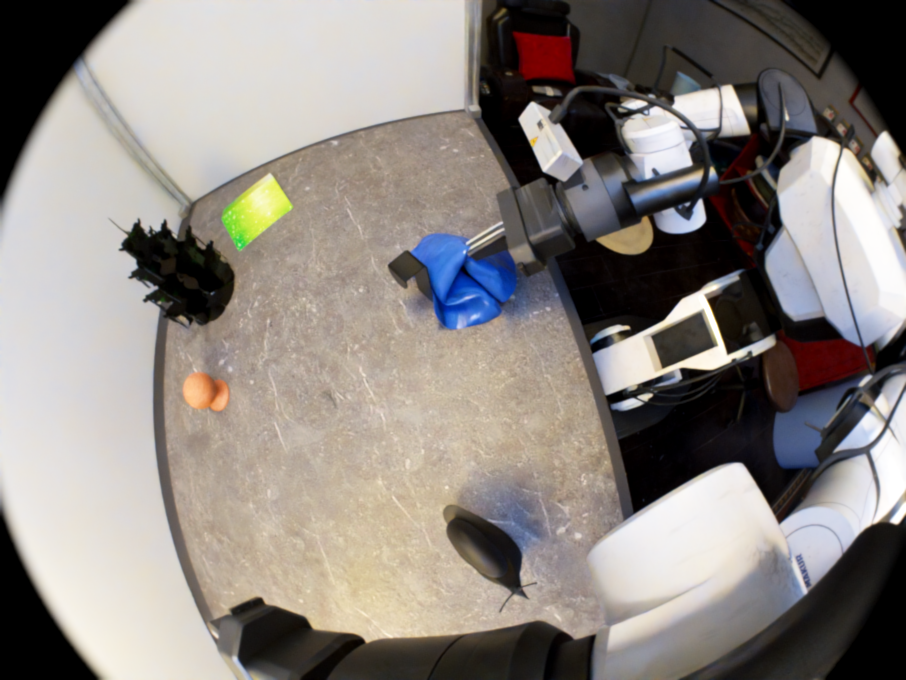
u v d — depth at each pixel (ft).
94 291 0.855
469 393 1.396
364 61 1.376
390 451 1.326
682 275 4.507
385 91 1.690
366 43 1.230
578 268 4.488
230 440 1.320
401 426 1.357
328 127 1.850
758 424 3.746
